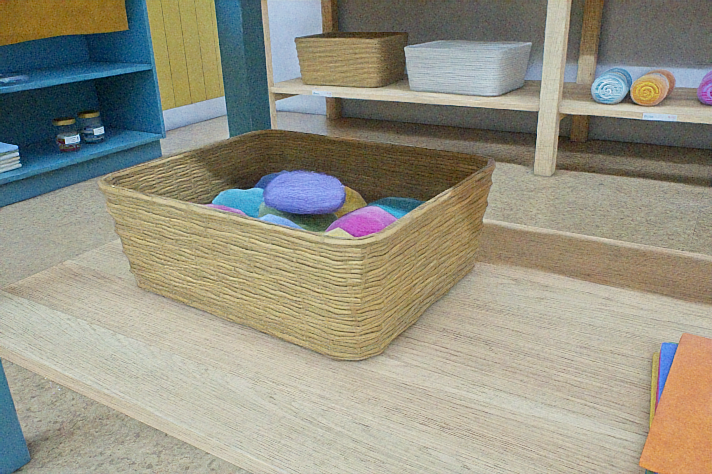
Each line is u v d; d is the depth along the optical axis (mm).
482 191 815
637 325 734
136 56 2454
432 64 2361
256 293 710
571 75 2594
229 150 1004
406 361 680
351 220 781
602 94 2072
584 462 530
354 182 995
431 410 601
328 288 631
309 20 3158
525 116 2740
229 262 713
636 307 773
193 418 601
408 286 699
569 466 526
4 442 881
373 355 680
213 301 765
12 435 889
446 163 895
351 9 3014
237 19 1150
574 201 1908
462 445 554
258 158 1059
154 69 2438
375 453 549
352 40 2506
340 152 997
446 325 748
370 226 773
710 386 570
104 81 2604
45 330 768
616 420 579
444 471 526
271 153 1067
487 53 2217
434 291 773
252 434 577
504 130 2812
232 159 1014
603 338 710
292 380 654
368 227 773
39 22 975
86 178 2293
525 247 956
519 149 2506
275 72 3382
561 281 846
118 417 1012
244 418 599
